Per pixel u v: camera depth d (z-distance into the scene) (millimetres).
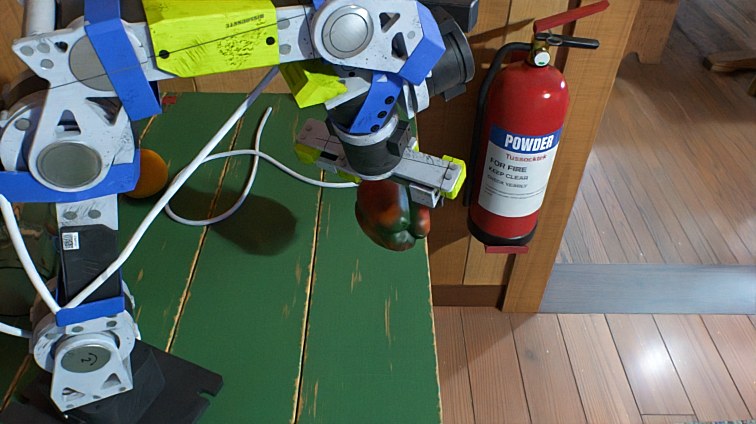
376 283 708
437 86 456
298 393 601
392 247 579
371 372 616
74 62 322
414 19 393
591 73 1102
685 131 2286
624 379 1462
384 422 575
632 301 1647
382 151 490
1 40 835
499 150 1061
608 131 2279
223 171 866
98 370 491
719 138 2253
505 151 1053
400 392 599
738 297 1663
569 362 1497
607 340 1549
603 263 1756
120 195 822
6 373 610
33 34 313
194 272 717
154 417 565
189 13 344
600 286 1687
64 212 394
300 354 631
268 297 689
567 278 1708
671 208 1946
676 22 3033
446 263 1500
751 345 1543
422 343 644
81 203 395
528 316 1604
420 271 723
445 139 1229
